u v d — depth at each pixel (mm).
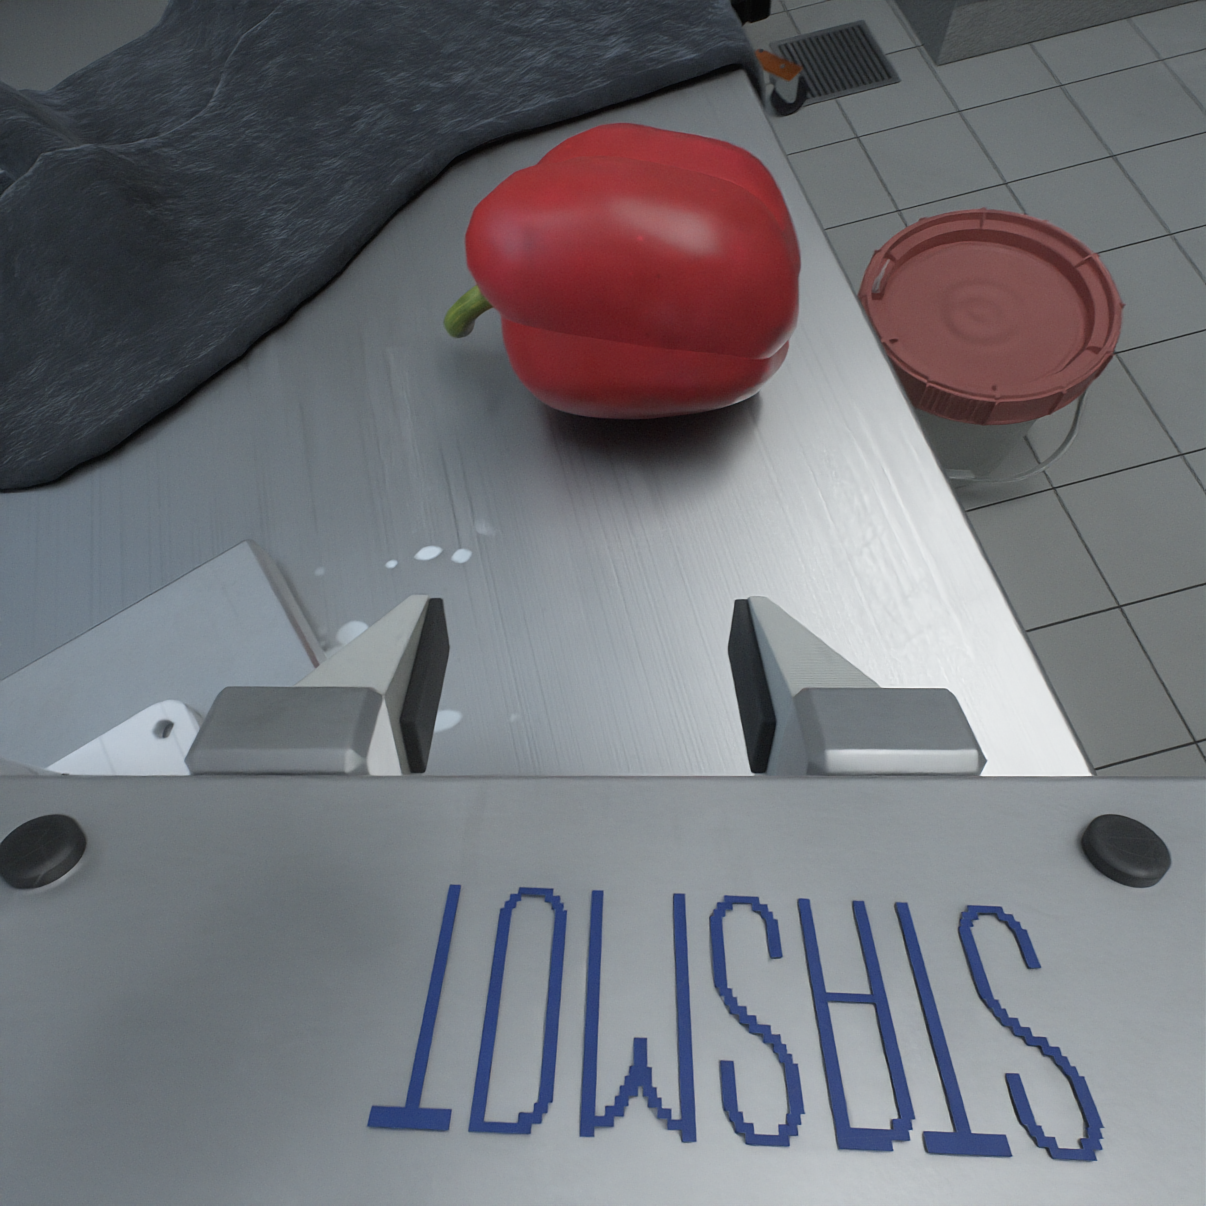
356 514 249
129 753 203
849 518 234
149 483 260
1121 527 1185
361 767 81
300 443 261
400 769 101
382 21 321
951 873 64
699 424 251
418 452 256
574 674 223
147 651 219
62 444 261
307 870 64
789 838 66
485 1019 55
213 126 306
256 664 215
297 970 57
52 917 60
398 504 249
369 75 316
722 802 69
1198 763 1050
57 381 272
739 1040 54
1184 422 1243
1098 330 1012
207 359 270
